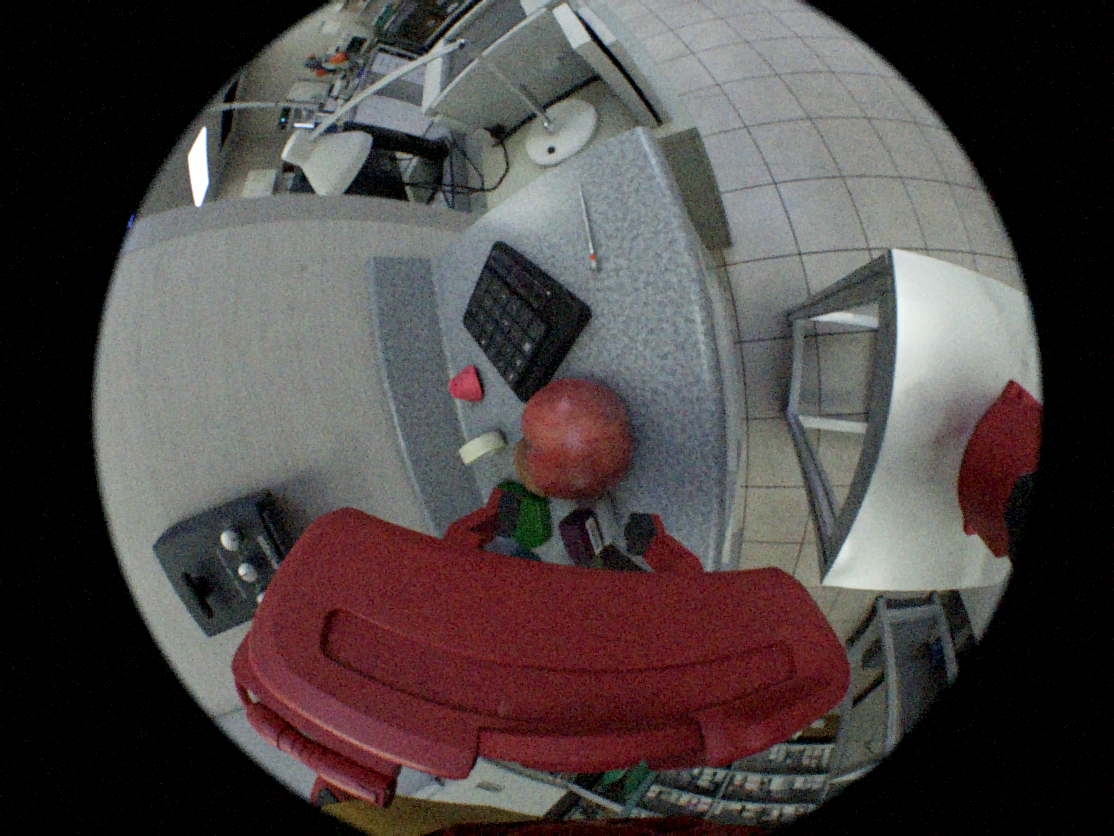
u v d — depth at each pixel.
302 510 0.213
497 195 0.491
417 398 0.333
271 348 0.193
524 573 0.077
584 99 0.311
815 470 0.410
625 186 0.176
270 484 0.186
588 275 0.219
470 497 0.388
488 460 0.373
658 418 0.217
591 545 0.223
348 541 0.066
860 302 0.229
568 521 0.227
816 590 0.819
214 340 0.130
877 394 0.174
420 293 0.334
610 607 0.070
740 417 0.961
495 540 0.416
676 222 0.166
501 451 0.349
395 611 0.052
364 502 0.280
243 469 0.160
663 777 0.718
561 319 0.223
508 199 0.244
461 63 0.231
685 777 0.641
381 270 0.285
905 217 0.318
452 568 0.072
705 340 0.181
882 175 0.308
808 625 0.057
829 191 0.495
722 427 0.194
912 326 0.114
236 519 0.117
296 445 0.218
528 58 0.210
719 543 0.212
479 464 0.390
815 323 0.704
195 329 0.106
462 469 0.382
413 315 0.327
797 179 0.554
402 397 0.316
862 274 0.181
